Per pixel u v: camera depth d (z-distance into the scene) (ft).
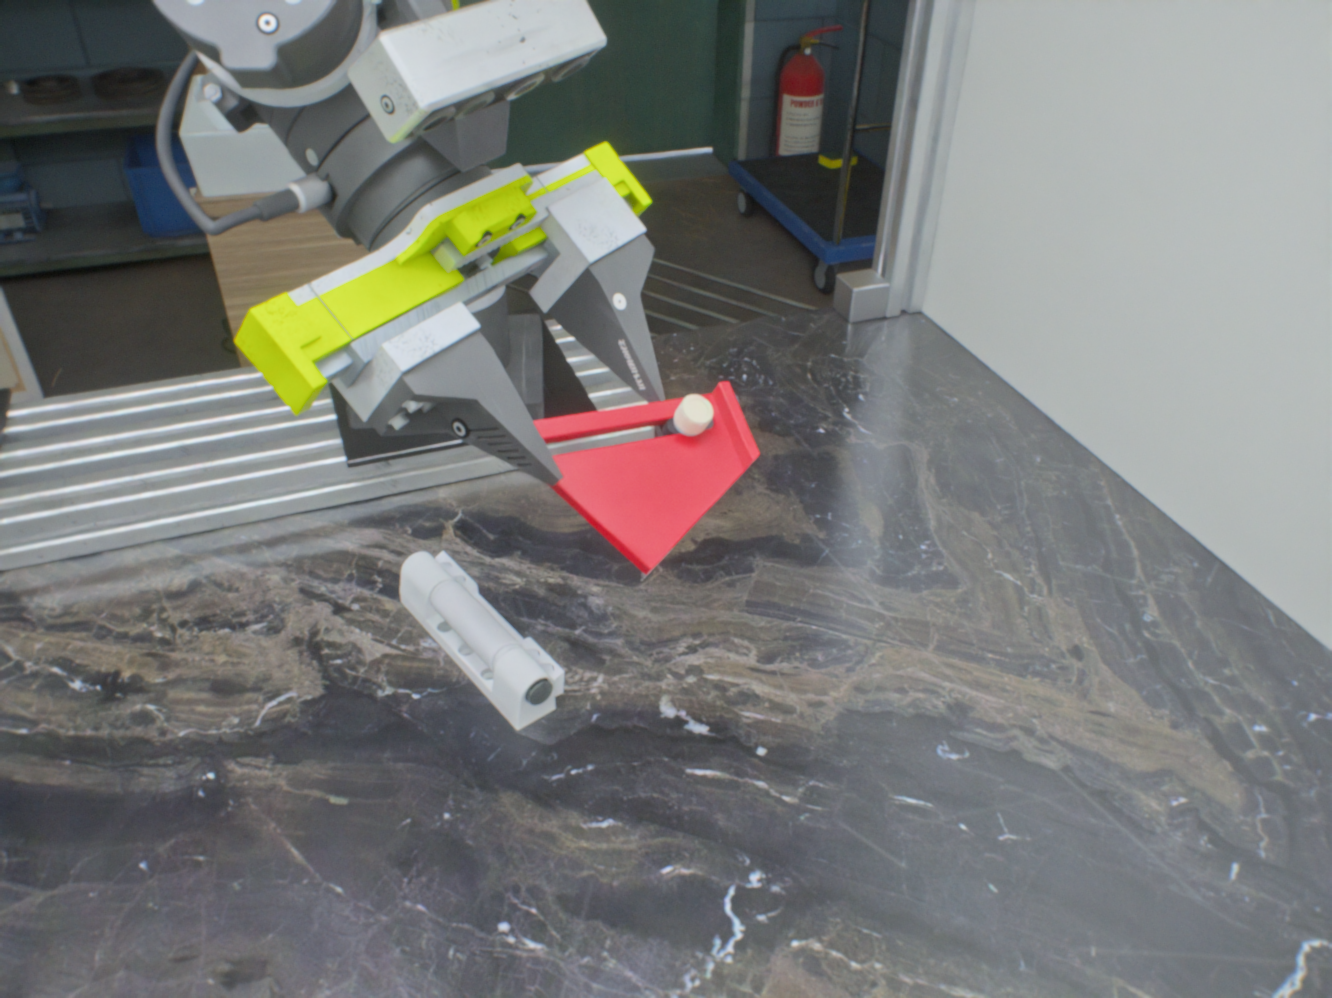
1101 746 2.024
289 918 1.708
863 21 8.385
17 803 1.871
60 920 1.697
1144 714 2.091
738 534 2.511
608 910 1.731
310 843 1.819
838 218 9.398
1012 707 2.098
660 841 1.836
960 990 1.636
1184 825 1.885
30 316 9.329
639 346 1.413
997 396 3.033
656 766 1.964
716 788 1.928
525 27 1.150
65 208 10.243
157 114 9.077
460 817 1.867
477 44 1.101
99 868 1.772
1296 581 2.286
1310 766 1.997
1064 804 1.916
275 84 1.084
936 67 2.947
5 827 1.831
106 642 2.187
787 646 2.219
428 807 1.882
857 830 1.863
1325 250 2.064
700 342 3.249
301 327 1.146
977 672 2.171
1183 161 2.339
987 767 1.979
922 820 1.882
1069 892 1.775
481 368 1.233
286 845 1.815
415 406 1.193
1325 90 1.997
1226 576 2.427
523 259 1.379
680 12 11.941
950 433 2.876
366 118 1.245
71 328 9.173
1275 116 2.106
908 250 3.275
